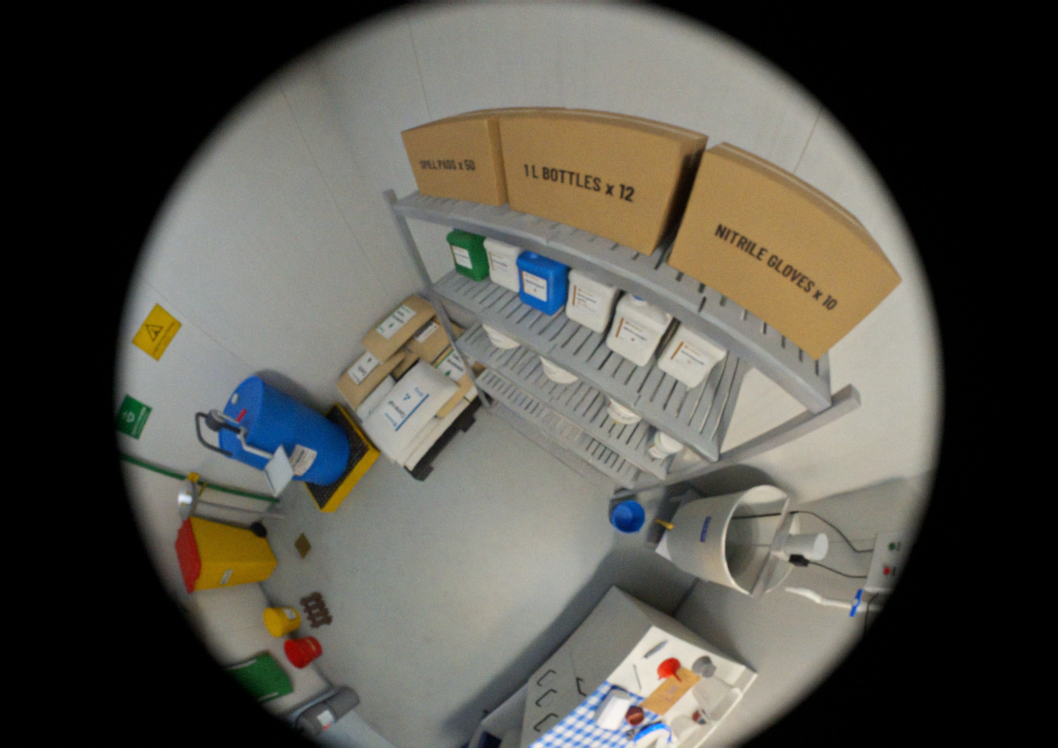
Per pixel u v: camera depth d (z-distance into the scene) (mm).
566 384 1089
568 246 397
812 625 394
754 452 437
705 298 336
